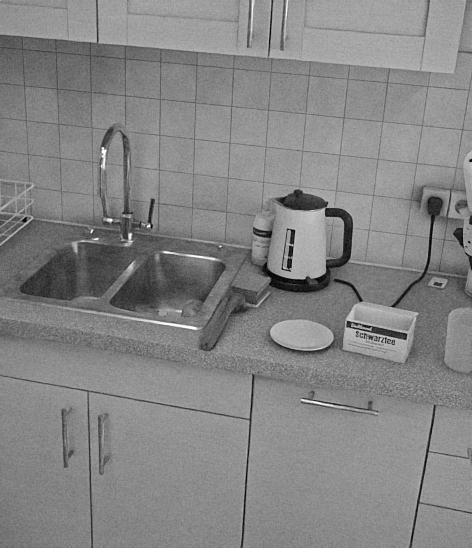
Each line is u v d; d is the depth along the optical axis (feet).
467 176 4.435
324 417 6.194
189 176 7.725
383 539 6.504
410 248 7.487
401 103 7.005
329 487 6.432
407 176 7.237
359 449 6.231
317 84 7.111
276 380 6.168
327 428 6.226
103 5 6.207
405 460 6.173
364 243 7.573
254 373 6.036
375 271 7.501
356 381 5.861
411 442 6.100
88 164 7.924
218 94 7.353
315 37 5.931
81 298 7.996
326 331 6.347
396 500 6.331
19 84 7.770
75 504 7.135
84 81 7.605
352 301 6.917
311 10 5.890
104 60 7.481
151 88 7.478
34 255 7.489
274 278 7.111
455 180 7.151
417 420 6.016
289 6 5.890
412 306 6.882
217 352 6.047
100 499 7.045
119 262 7.824
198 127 7.517
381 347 6.033
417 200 7.299
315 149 7.338
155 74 7.419
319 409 6.177
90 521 7.173
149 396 6.502
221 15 6.054
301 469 6.429
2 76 7.780
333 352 6.122
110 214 8.078
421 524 6.363
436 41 5.747
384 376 5.844
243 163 7.549
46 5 6.339
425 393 5.768
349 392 6.060
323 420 6.207
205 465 6.636
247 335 6.301
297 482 6.486
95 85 7.595
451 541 6.358
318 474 6.409
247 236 7.823
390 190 7.322
